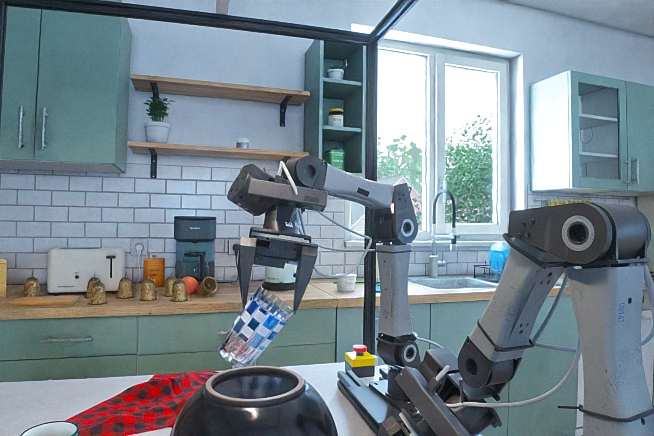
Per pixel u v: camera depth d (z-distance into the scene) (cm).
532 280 50.5
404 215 88.5
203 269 187.4
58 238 201.2
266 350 170.4
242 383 50.7
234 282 221.2
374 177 133.5
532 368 209.6
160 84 202.6
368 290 132.4
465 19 272.2
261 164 231.5
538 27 290.2
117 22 179.4
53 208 200.7
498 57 293.6
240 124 228.5
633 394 41.4
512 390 205.8
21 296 166.4
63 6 111.1
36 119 169.8
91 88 176.1
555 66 294.1
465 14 272.3
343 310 180.3
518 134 288.8
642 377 42.6
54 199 200.9
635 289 42.8
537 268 49.7
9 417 88.8
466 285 247.3
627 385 41.4
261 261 72.5
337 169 80.8
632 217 43.2
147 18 118.6
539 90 277.3
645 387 42.4
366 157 135.0
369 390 98.1
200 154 215.5
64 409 94.2
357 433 86.7
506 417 204.6
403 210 88.5
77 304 153.5
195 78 221.8
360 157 218.6
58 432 68.3
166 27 217.8
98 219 206.6
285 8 236.8
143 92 214.1
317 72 214.3
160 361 158.4
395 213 87.6
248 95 219.7
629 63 316.6
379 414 85.4
